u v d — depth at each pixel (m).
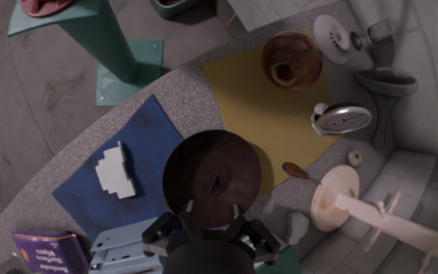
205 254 0.114
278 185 0.422
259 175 0.350
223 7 1.089
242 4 0.924
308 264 0.454
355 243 0.413
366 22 0.438
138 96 0.322
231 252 0.121
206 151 0.364
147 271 0.229
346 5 0.445
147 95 0.327
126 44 0.680
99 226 0.320
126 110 0.319
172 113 0.343
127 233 0.304
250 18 0.957
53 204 0.287
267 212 0.422
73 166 0.298
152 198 0.346
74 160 0.297
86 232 0.311
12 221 0.249
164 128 0.340
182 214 0.212
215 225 0.333
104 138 0.312
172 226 0.206
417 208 0.343
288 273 0.326
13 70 0.816
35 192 0.272
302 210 0.453
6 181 0.865
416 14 0.262
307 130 0.427
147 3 1.076
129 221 0.337
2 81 0.786
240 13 0.996
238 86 0.371
